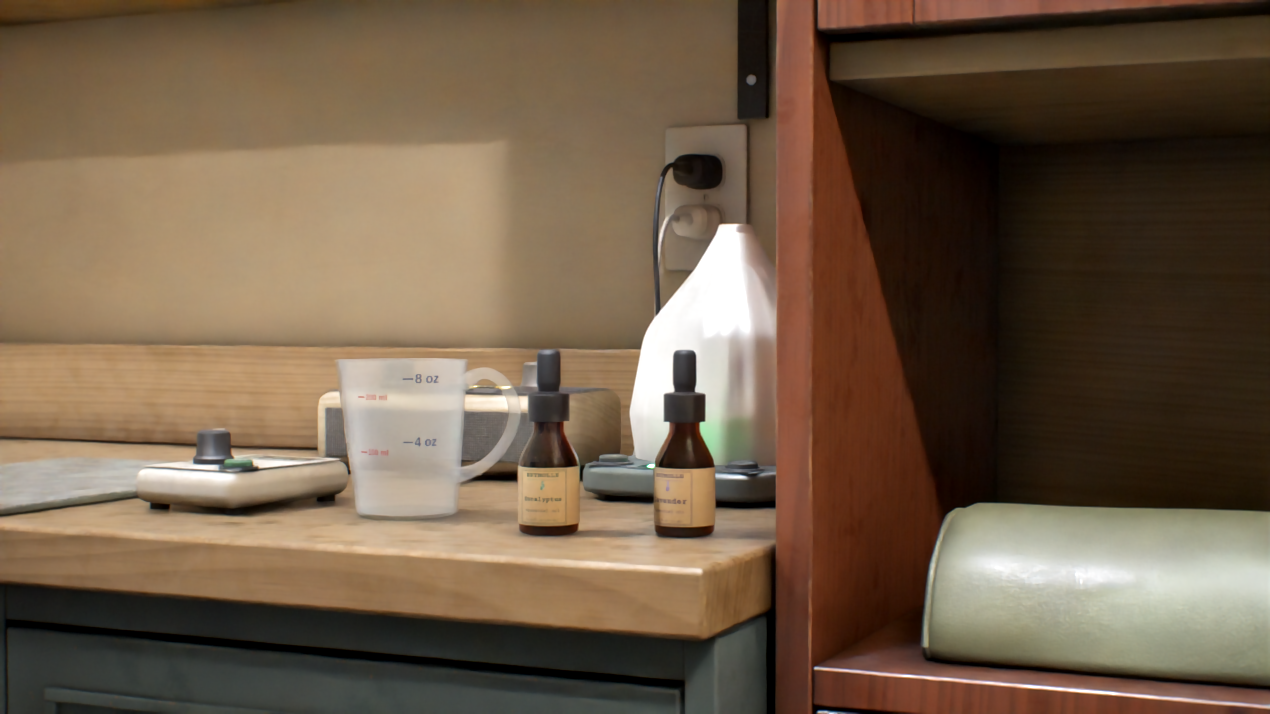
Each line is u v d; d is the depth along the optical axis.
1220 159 1.218
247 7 1.567
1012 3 0.851
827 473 0.920
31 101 1.668
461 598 0.882
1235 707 0.817
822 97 0.906
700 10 1.394
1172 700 0.829
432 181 1.495
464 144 1.482
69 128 1.650
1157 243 1.236
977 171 1.219
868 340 0.985
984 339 1.243
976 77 0.901
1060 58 0.866
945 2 0.864
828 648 0.924
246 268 1.573
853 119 0.955
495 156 1.470
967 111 1.055
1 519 1.023
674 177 1.361
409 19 1.501
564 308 1.448
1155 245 1.236
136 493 1.139
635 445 1.186
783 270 0.900
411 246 1.505
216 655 0.973
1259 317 1.210
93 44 1.637
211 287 1.589
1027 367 1.274
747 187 1.378
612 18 1.425
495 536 0.948
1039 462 1.272
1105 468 1.253
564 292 1.447
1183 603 0.865
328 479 1.108
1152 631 0.867
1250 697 0.829
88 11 1.592
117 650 1.001
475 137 1.478
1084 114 1.070
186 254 1.599
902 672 0.885
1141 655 0.868
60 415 1.638
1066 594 0.889
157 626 0.992
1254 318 1.211
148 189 1.615
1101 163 1.250
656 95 1.411
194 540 0.947
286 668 0.955
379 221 1.517
